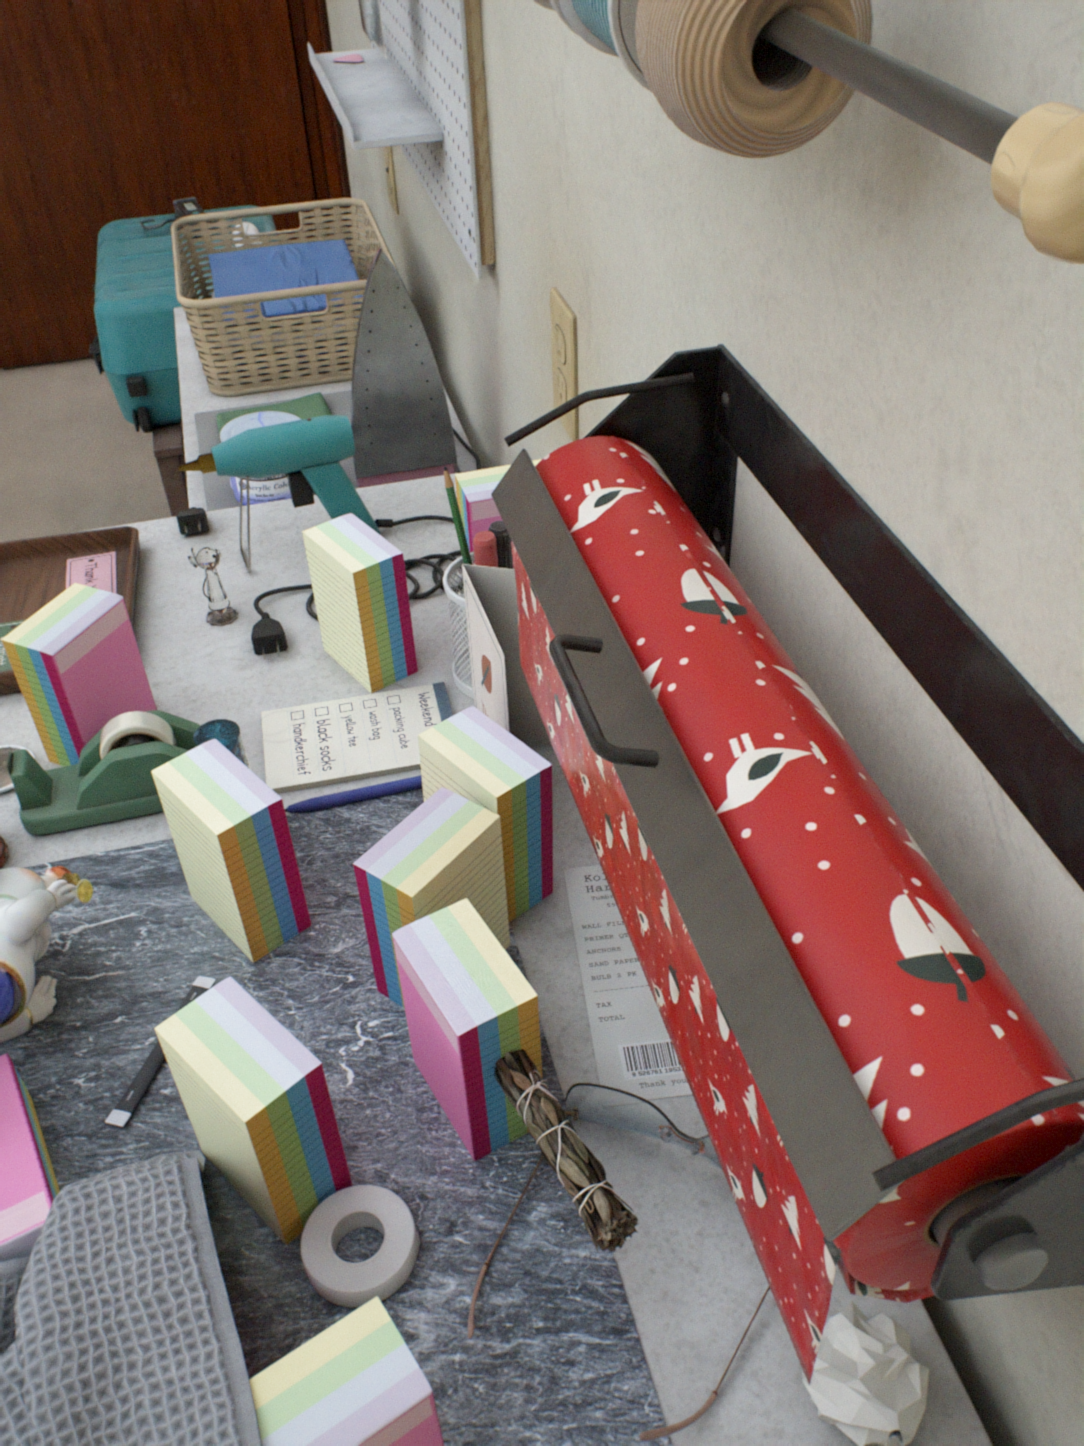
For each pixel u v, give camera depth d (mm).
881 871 452
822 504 615
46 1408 488
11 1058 767
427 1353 625
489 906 779
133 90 3329
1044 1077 390
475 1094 666
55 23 3192
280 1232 664
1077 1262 412
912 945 425
